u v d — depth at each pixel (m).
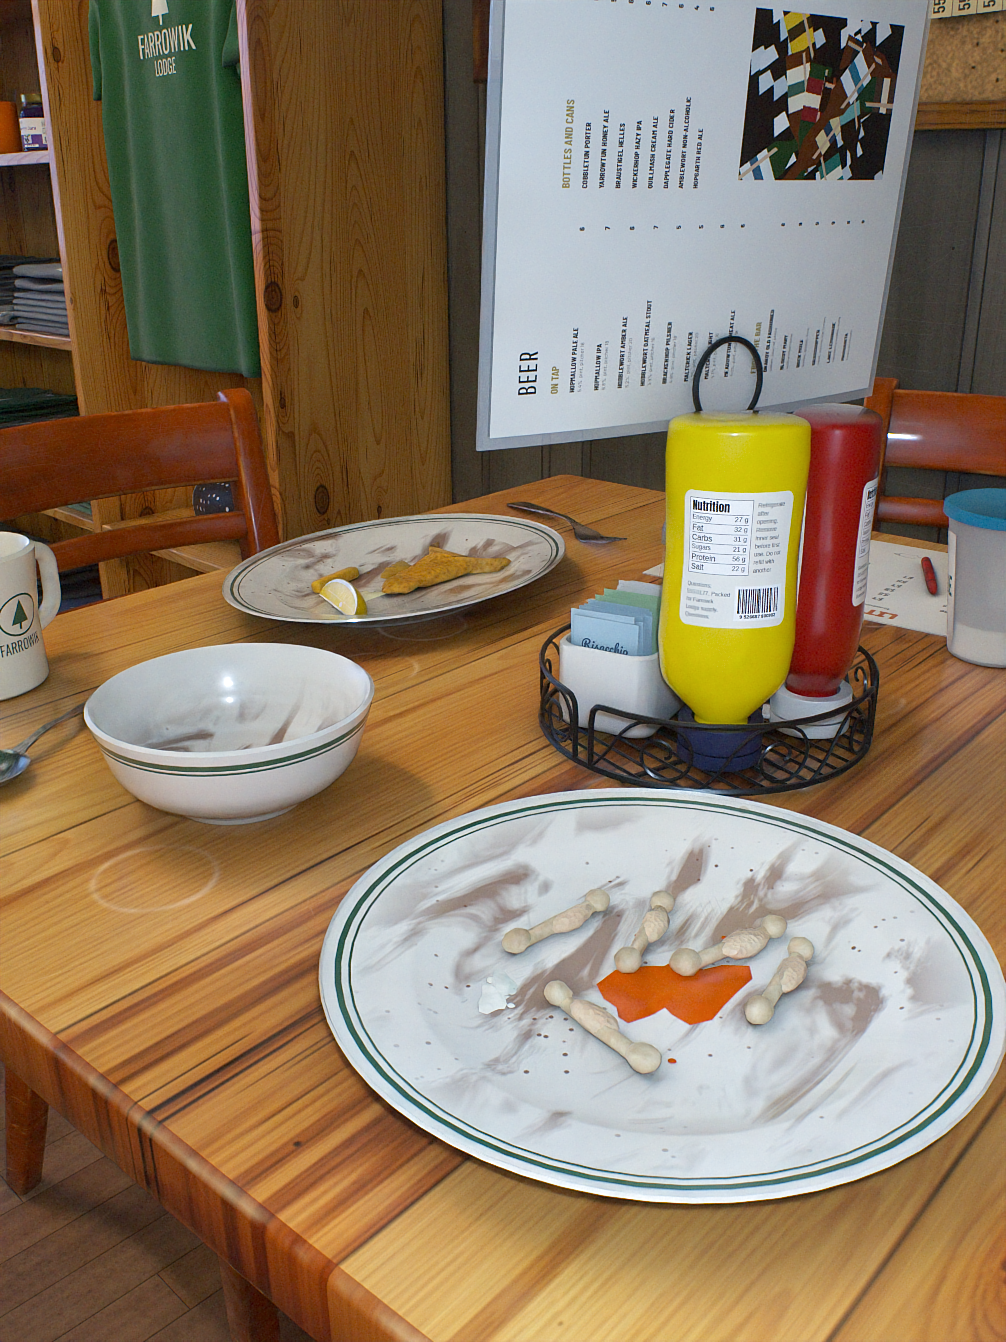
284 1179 0.402
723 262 0.631
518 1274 0.366
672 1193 0.365
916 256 1.419
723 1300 0.356
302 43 1.663
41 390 2.979
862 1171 0.369
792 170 0.634
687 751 0.671
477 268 1.918
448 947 0.506
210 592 0.984
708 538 0.617
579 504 1.240
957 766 0.682
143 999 0.492
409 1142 0.418
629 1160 0.382
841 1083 0.423
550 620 0.914
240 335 1.888
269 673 0.705
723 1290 0.359
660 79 0.568
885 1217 0.384
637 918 0.531
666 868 0.565
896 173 0.689
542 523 1.172
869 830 0.616
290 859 0.595
